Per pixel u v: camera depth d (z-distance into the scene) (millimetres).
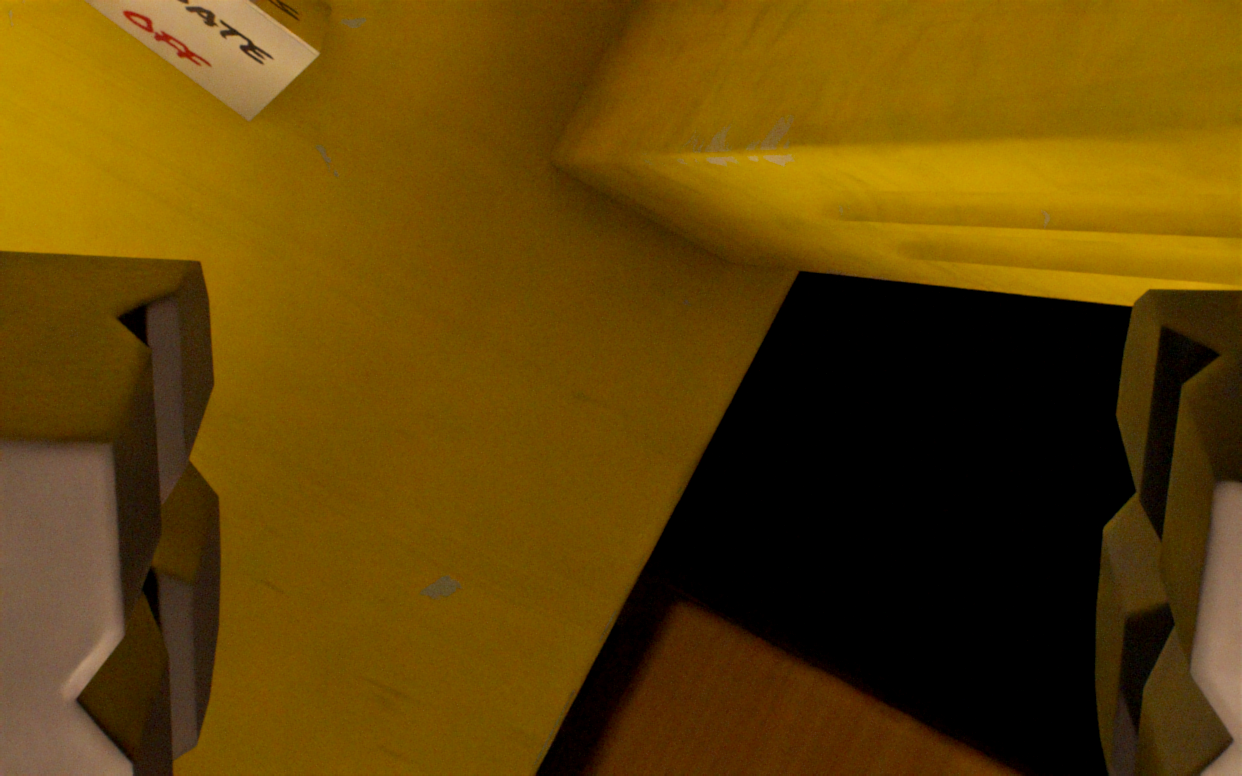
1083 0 359
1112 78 336
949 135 383
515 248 648
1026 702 1645
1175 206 357
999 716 1641
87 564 85
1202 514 85
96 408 86
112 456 84
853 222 494
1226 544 84
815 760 693
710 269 658
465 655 652
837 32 465
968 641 1634
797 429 1604
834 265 565
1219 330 93
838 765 694
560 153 638
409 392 645
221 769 641
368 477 644
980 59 387
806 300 1600
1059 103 349
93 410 86
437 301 645
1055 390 1636
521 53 646
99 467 84
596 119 619
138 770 90
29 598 86
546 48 647
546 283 650
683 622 683
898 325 1613
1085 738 1654
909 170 413
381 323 642
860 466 1613
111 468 84
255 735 642
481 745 654
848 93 440
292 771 644
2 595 86
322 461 641
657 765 684
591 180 638
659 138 550
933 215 451
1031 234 413
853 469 1613
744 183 516
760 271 661
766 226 560
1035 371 1633
